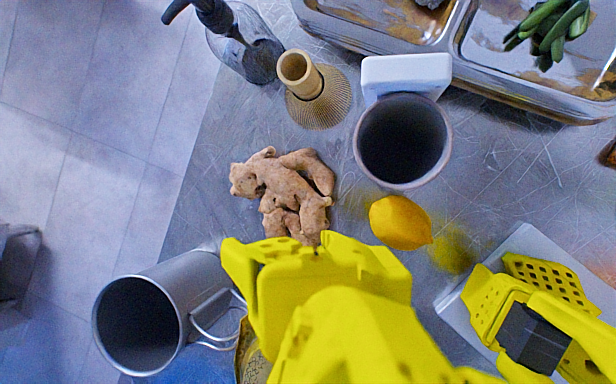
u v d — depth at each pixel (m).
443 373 0.064
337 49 0.343
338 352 0.079
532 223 0.313
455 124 0.323
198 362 0.401
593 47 0.278
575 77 0.281
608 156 0.297
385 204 0.301
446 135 0.205
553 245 0.298
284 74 0.263
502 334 0.209
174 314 0.386
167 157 1.388
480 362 0.331
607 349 0.155
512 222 0.317
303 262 0.117
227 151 0.377
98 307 0.298
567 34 0.281
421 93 0.208
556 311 0.180
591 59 0.278
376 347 0.065
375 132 0.328
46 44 1.484
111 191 1.459
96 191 1.476
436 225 0.332
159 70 1.372
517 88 0.265
